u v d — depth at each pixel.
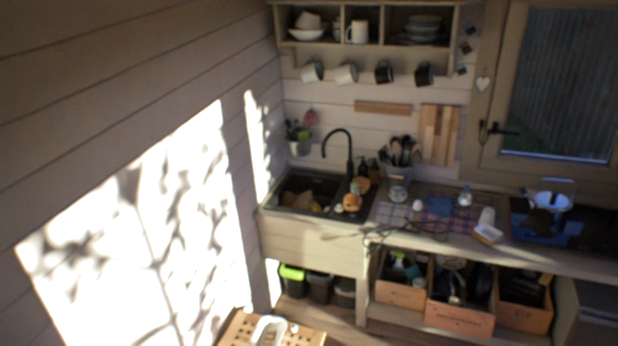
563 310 2.278
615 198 2.231
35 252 1.123
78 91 1.191
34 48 1.050
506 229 2.162
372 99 2.423
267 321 2.185
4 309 1.066
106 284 1.385
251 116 2.234
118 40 1.299
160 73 1.504
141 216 1.506
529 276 2.554
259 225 2.468
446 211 2.290
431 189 2.511
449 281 2.650
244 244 2.358
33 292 1.132
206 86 1.793
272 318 2.182
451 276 2.617
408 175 2.433
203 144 1.830
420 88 2.299
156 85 1.492
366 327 2.761
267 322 2.185
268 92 2.399
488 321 2.360
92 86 1.231
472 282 2.745
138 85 1.407
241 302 2.423
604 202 2.280
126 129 1.380
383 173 2.648
